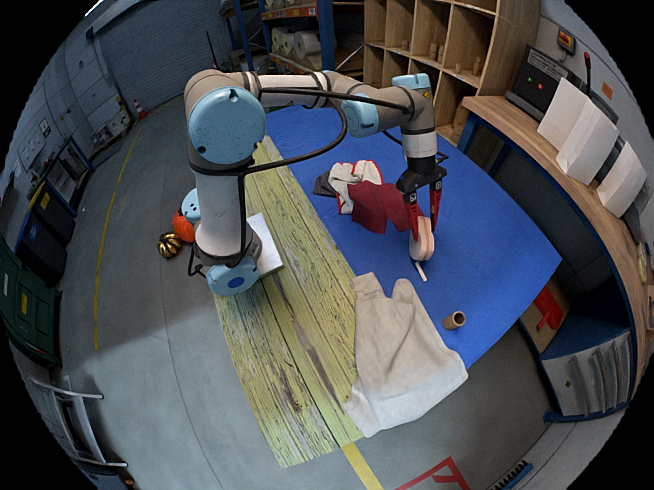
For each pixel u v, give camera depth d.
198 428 0.827
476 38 0.688
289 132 0.851
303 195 0.656
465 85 0.963
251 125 0.178
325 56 1.224
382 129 0.285
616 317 0.350
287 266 0.537
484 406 0.827
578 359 0.495
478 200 0.622
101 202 1.881
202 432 0.817
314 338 0.447
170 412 0.855
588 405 0.346
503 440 0.686
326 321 0.465
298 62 1.755
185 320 1.158
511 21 0.397
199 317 1.169
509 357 0.942
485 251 0.528
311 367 0.415
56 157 1.311
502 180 1.270
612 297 0.466
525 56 0.479
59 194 1.451
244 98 0.155
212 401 0.919
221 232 0.275
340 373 0.407
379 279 0.507
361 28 1.637
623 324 0.271
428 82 0.267
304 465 0.753
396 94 0.261
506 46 0.525
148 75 2.810
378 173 0.688
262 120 0.180
